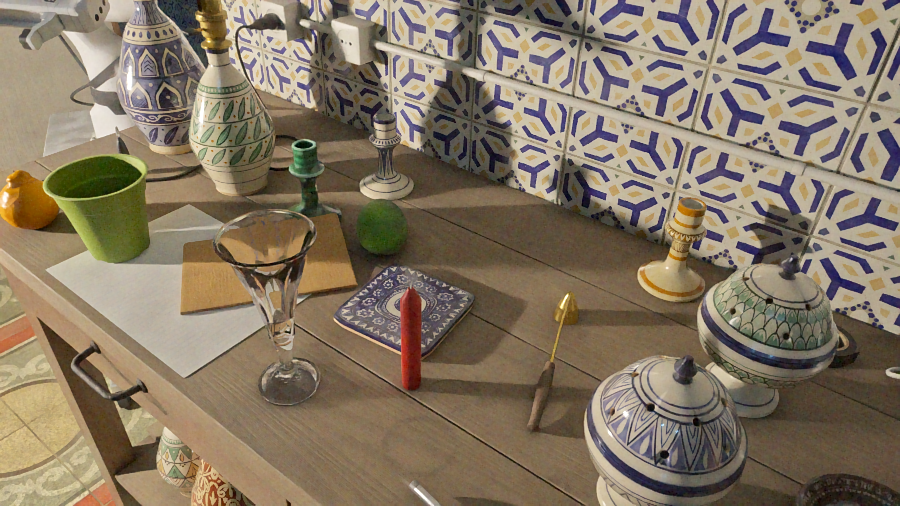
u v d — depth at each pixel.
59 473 1.539
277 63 1.258
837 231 0.761
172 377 0.676
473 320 0.765
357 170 1.058
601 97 0.868
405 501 0.567
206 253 0.848
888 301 0.762
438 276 0.833
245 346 0.717
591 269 0.856
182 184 1.002
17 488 1.502
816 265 0.795
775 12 0.696
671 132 0.813
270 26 1.129
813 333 0.579
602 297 0.809
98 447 1.258
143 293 0.784
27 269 0.816
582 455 0.613
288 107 1.257
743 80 0.748
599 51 0.840
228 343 0.719
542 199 1.002
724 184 0.819
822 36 0.679
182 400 0.664
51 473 1.538
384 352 0.717
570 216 0.963
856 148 0.709
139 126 1.045
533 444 0.621
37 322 1.072
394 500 0.567
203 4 0.837
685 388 0.480
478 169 1.063
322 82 1.204
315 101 1.240
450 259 0.864
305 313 0.765
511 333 0.750
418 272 0.820
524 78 0.928
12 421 1.658
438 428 0.633
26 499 1.480
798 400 0.679
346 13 1.085
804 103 0.720
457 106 1.028
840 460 0.618
